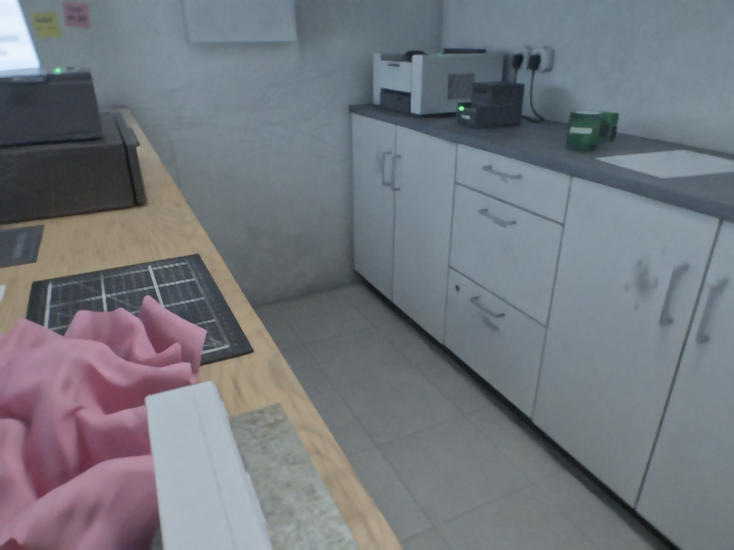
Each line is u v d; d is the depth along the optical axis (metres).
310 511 0.289
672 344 1.114
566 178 1.291
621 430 1.284
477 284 1.717
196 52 1.967
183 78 1.981
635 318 1.186
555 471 1.530
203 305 0.507
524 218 1.453
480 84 1.740
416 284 2.083
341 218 2.511
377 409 1.789
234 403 0.377
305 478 0.311
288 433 0.347
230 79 2.056
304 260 2.509
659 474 1.206
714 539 1.108
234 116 2.116
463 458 1.580
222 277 0.574
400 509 1.411
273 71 2.116
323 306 2.470
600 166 1.224
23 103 0.720
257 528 0.179
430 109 1.939
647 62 1.525
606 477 1.358
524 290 1.510
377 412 1.775
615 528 1.351
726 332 1.004
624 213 1.160
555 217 1.348
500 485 1.484
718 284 0.972
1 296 0.531
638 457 1.252
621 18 1.571
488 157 1.541
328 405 1.810
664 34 1.463
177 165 2.091
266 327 2.295
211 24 1.872
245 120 2.141
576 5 1.705
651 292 1.136
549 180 1.343
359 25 2.198
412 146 1.912
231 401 0.379
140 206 0.814
